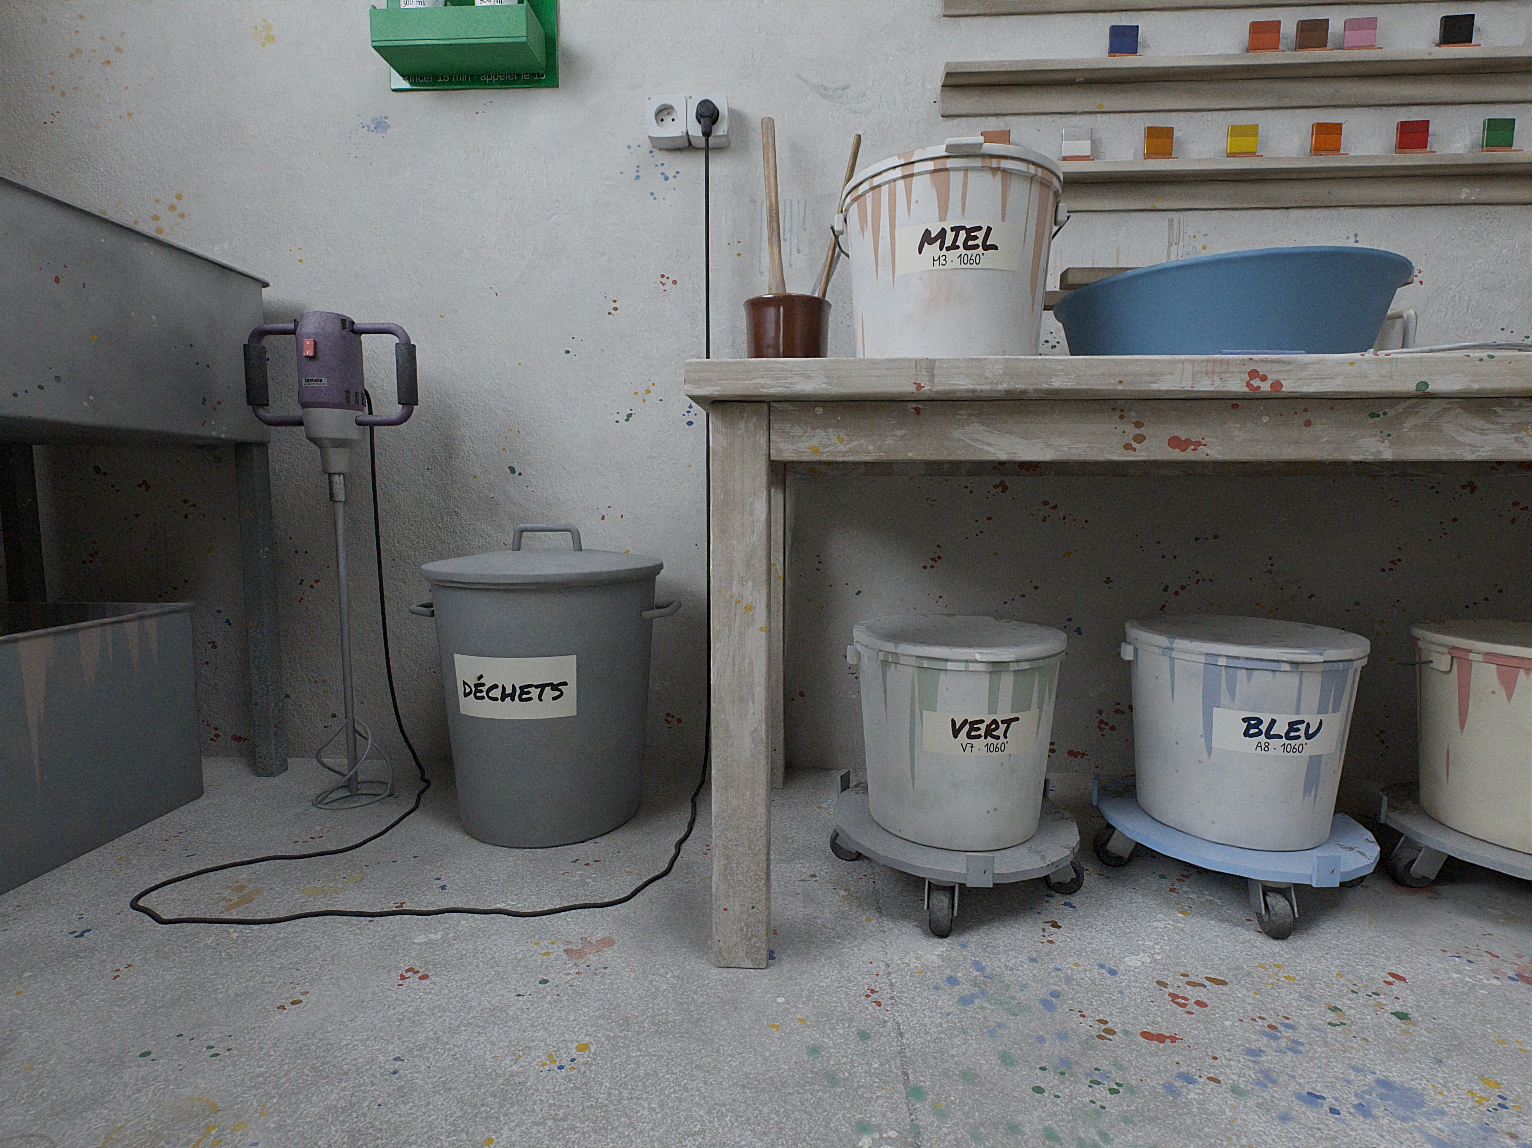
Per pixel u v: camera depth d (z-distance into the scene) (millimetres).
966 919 898
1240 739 882
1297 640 918
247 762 1426
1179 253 1280
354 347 1189
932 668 862
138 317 1057
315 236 1351
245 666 1437
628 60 1295
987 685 854
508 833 1072
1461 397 716
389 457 1383
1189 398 729
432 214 1337
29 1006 743
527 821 1066
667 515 1368
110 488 1416
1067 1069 663
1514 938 862
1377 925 888
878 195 867
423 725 1430
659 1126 602
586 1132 596
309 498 1398
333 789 1207
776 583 1264
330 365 1162
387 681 1425
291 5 1314
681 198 1312
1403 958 824
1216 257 839
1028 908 923
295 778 1345
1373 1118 611
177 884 977
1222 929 879
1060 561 1340
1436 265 1262
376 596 1410
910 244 849
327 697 1434
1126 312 927
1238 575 1327
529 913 901
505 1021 722
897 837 931
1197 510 1320
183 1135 593
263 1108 619
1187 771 927
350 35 1314
